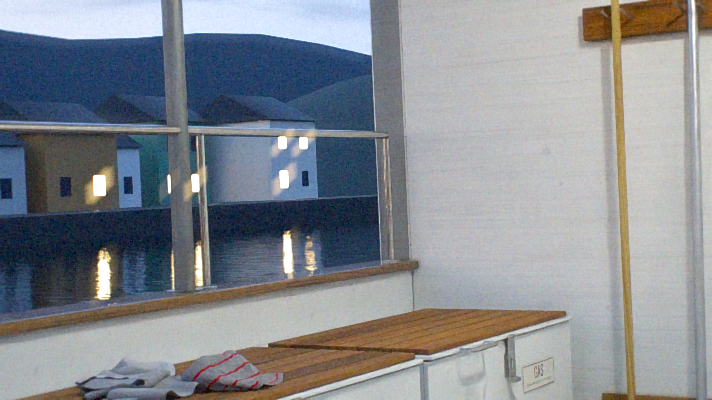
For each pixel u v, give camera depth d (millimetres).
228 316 3372
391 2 4237
